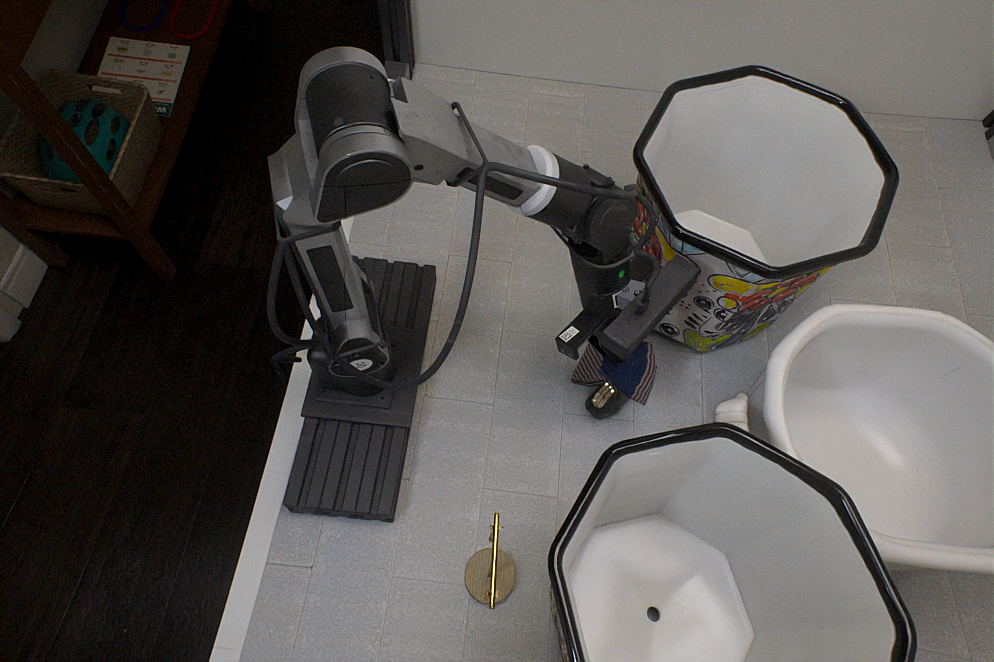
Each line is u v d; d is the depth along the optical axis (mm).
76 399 1723
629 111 1114
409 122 466
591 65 1100
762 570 710
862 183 781
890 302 982
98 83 1755
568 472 845
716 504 701
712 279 757
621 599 757
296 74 2237
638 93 1132
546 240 995
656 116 762
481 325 927
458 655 750
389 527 803
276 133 2127
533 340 922
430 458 842
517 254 981
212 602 1540
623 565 772
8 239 1755
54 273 1871
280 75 2231
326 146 452
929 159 1101
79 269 1880
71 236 1923
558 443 860
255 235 1962
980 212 1060
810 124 820
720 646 743
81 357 1772
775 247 940
